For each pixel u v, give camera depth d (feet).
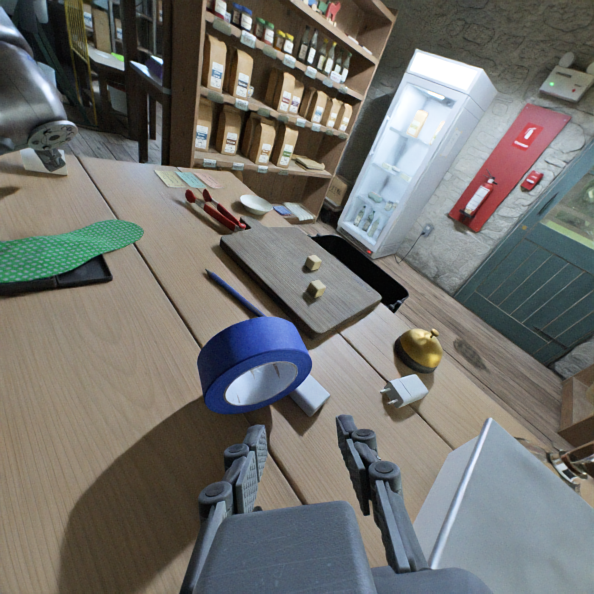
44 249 1.200
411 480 1.070
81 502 0.712
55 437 0.789
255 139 6.985
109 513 0.714
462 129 7.812
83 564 0.641
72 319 1.069
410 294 9.022
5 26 0.764
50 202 1.536
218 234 1.911
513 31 7.474
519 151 7.820
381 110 10.294
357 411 1.223
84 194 1.703
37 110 0.813
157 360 1.067
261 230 2.036
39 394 0.852
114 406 0.897
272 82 6.525
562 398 7.518
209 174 2.668
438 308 8.986
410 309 8.269
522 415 6.401
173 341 1.156
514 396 6.842
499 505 0.768
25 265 1.107
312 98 7.306
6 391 0.831
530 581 0.652
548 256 7.977
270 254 1.828
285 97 6.537
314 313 1.528
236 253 1.699
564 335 8.116
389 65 9.744
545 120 7.344
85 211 1.585
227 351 0.819
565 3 6.747
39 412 0.819
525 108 7.551
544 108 7.310
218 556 0.171
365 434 0.568
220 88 5.538
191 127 5.651
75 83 11.371
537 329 8.508
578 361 8.076
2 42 0.772
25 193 1.518
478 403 1.552
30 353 0.929
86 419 0.845
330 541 0.172
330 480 0.964
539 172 7.702
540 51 7.205
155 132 11.103
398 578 0.216
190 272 1.517
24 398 0.833
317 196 10.081
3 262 1.083
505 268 8.753
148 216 1.774
